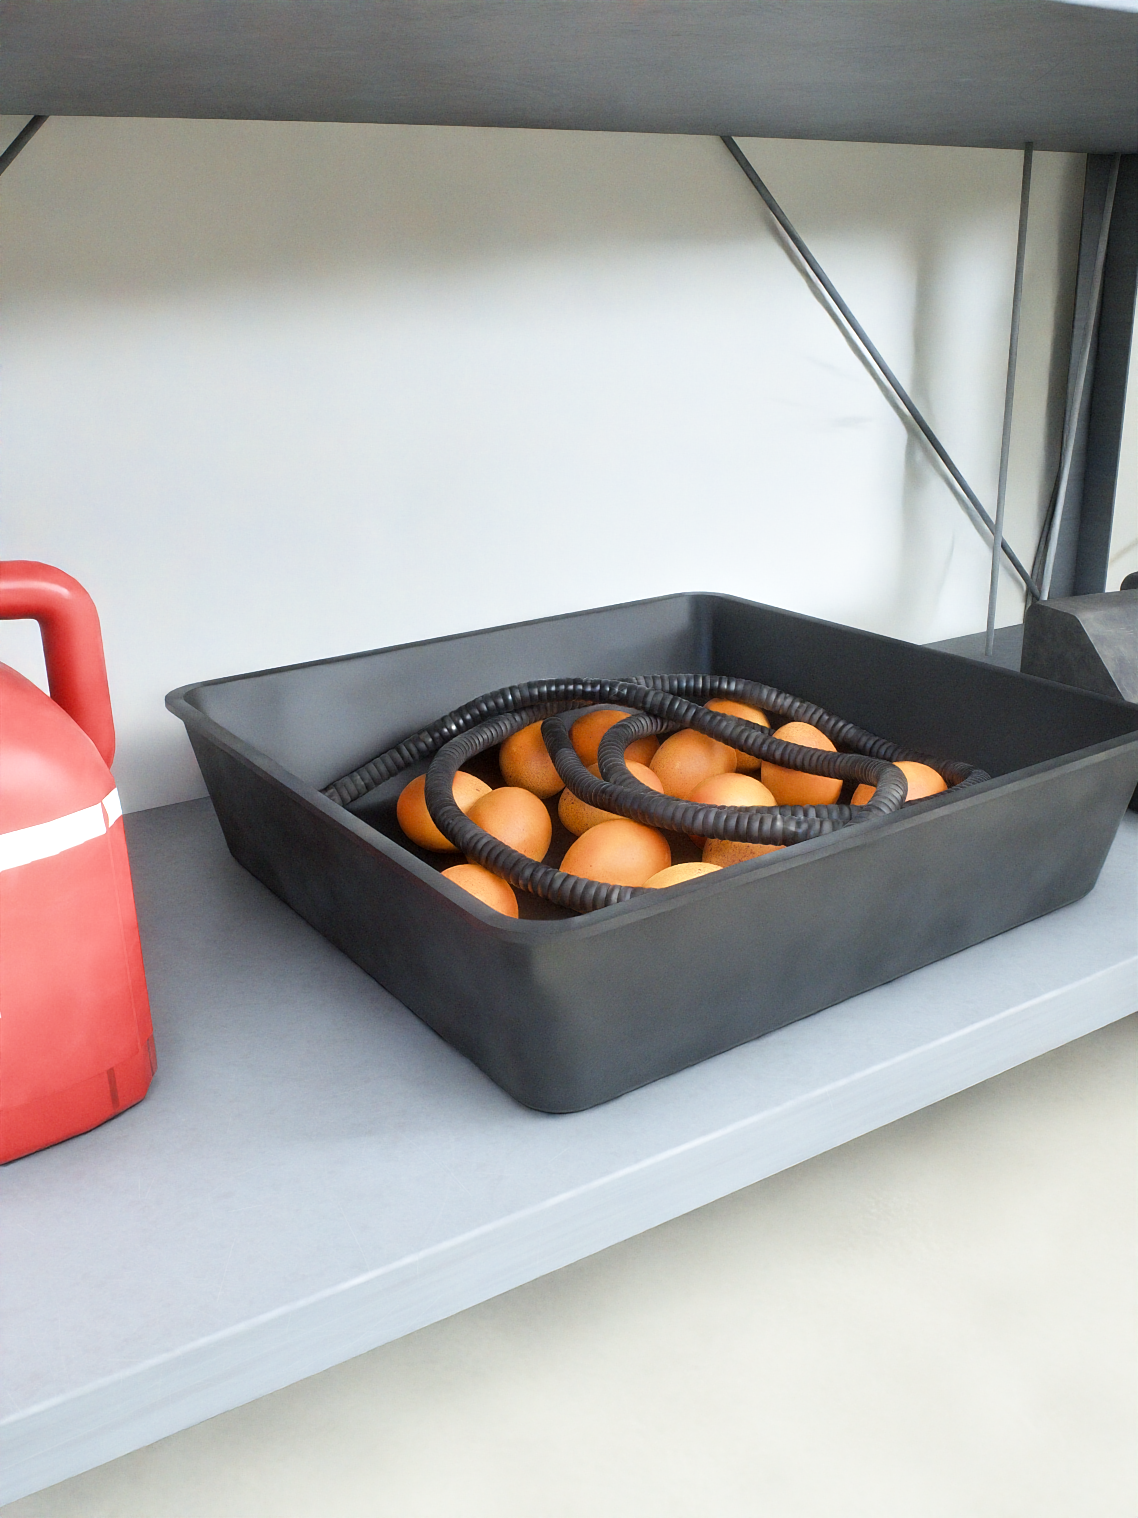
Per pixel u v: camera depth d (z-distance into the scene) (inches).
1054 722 26.78
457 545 34.49
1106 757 23.33
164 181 28.43
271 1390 16.29
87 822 18.28
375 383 32.15
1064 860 24.54
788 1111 19.86
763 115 29.56
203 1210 17.79
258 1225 17.49
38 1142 18.84
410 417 32.85
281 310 30.49
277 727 29.00
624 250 34.63
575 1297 22.80
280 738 29.06
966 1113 27.48
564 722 33.08
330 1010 22.59
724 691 31.55
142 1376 15.26
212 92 23.71
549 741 28.97
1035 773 22.32
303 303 30.71
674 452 37.18
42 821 17.76
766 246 36.87
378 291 31.55
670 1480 19.25
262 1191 18.15
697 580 38.82
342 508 32.59
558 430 35.09
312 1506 18.94
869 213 38.40
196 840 29.46
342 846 21.91
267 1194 18.09
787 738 28.44
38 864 17.83
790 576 40.61
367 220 30.94
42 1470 14.91
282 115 27.54
